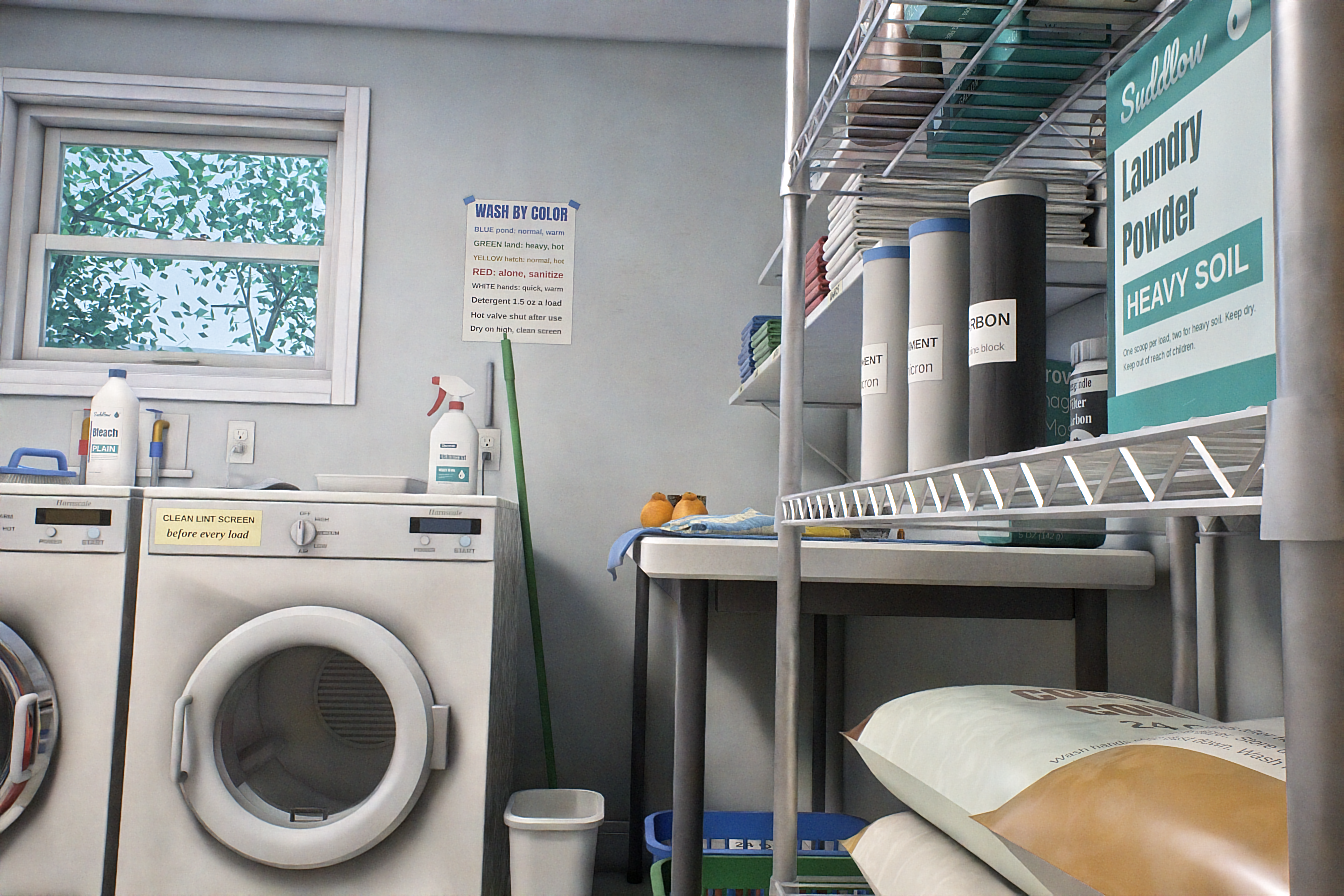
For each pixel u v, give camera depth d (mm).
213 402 2947
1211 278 610
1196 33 636
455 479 2369
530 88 3071
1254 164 572
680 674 1262
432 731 2092
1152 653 1328
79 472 2899
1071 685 1552
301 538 2101
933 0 844
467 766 2123
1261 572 1115
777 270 2770
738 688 2969
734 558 1227
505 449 2984
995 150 1154
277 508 2135
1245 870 397
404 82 3051
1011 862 749
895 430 1068
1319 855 287
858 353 2034
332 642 2084
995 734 842
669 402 3022
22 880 2058
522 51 3079
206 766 2052
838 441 3042
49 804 2071
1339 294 294
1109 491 846
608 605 2966
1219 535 1137
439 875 2103
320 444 2955
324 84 3037
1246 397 572
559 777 2921
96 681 2095
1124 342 714
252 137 3160
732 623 2982
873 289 1091
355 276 2980
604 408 3010
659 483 3002
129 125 3095
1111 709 884
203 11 2998
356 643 2079
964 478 710
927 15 866
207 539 2122
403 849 2103
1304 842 291
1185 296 638
